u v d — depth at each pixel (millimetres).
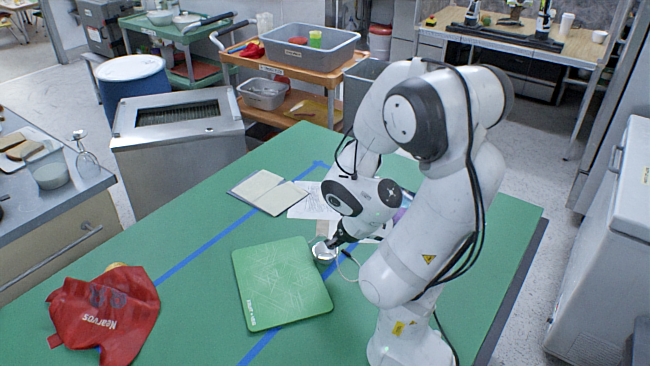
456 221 637
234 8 3068
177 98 2229
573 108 3979
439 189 624
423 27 3323
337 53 2271
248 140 2844
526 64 3923
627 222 1369
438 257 702
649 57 1934
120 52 3528
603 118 2191
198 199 1489
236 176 1604
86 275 1198
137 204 2047
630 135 1835
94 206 1449
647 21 1872
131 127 1972
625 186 1519
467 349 1020
